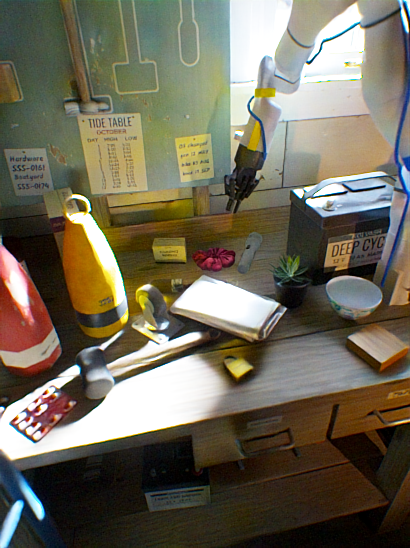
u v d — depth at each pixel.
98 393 0.678
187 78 0.897
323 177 1.236
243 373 0.710
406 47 0.569
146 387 0.708
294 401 0.675
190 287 0.893
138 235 1.094
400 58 0.573
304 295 0.873
